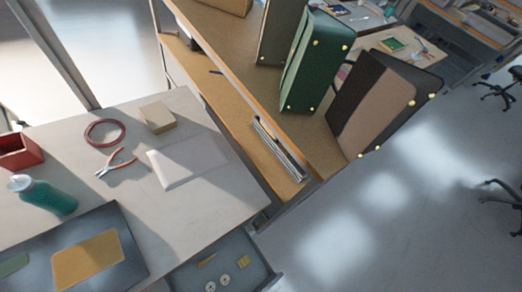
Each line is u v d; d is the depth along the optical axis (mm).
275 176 984
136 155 889
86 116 931
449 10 2951
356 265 1605
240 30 961
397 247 1757
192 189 867
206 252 943
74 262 641
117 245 685
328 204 1824
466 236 1967
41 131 855
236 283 907
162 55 1473
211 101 1136
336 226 1735
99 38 2256
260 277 939
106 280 636
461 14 2968
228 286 895
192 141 983
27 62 1903
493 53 2952
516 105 3556
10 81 1772
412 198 2061
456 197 2195
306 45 539
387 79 514
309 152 679
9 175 752
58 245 656
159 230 762
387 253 1710
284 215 1542
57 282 611
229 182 918
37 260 628
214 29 920
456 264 1796
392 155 2311
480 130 2944
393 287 1582
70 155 830
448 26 3178
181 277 875
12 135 743
